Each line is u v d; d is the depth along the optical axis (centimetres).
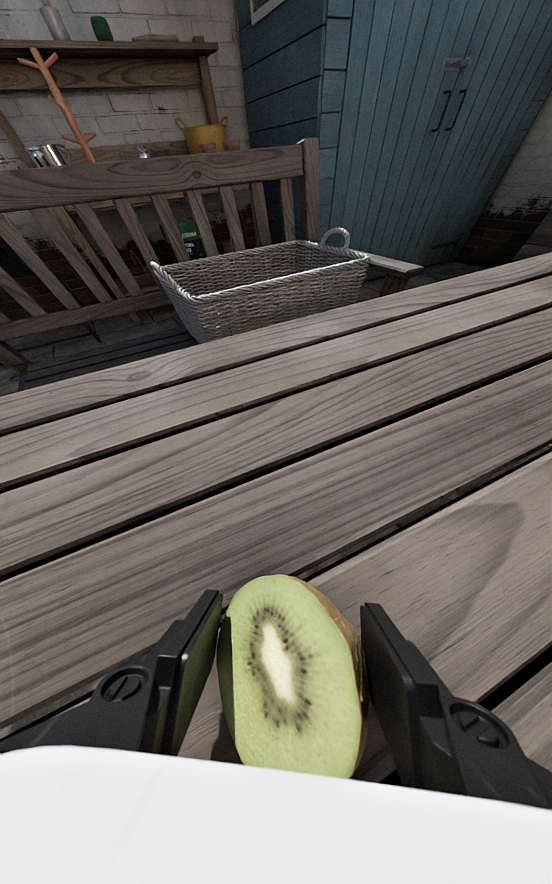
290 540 13.2
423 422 18.2
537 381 20.4
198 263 71.5
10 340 183.3
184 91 137.0
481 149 158.8
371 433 17.9
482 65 124.7
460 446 16.6
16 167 135.2
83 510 15.2
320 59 102.6
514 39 121.5
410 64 114.0
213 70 135.1
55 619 11.5
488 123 148.1
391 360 24.7
